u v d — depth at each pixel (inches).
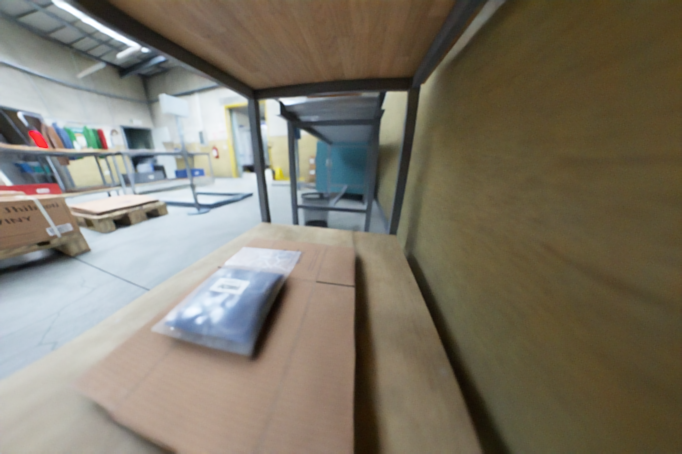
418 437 6.41
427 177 22.87
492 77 10.56
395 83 21.49
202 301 10.64
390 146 57.68
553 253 6.42
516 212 8.68
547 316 6.27
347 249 21.40
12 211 24.44
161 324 10.20
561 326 5.63
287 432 5.95
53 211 28.74
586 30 5.25
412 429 6.72
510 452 6.41
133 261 32.35
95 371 6.90
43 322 17.04
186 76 186.51
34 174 140.56
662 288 3.61
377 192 91.05
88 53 136.98
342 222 59.60
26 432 5.79
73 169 147.05
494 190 10.53
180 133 56.96
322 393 7.39
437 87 20.37
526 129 8.07
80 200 95.50
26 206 25.59
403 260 21.33
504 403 7.34
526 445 5.88
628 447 3.91
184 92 189.50
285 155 198.39
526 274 7.68
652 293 3.71
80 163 152.06
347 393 7.40
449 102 17.20
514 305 8.11
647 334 3.73
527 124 7.99
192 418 5.99
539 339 6.42
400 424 6.94
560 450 4.94
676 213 3.54
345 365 8.66
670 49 3.88
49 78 123.44
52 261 29.47
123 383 6.68
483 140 11.77
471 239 12.63
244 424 6.07
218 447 5.25
